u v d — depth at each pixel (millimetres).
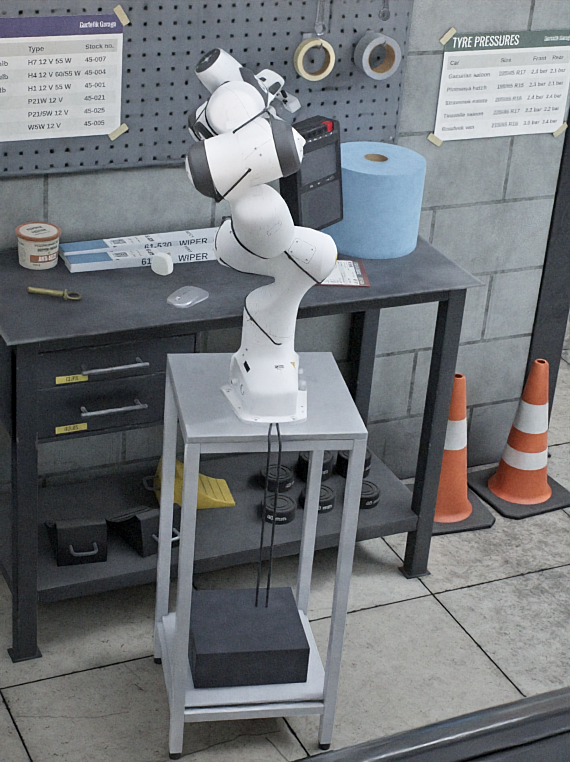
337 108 3957
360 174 3790
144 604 3990
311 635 3707
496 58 4116
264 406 3146
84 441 4104
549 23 4144
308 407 3228
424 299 3780
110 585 3760
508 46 4115
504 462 4584
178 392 3243
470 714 1536
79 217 3799
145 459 4217
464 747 1456
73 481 4147
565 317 4640
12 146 3620
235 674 3467
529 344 4640
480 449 4749
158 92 3720
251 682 3486
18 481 3504
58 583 3705
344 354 4351
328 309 3668
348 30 3868
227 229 3093
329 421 3180
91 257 3693
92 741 3501
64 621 3898
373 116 4014
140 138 3754
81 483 4126
